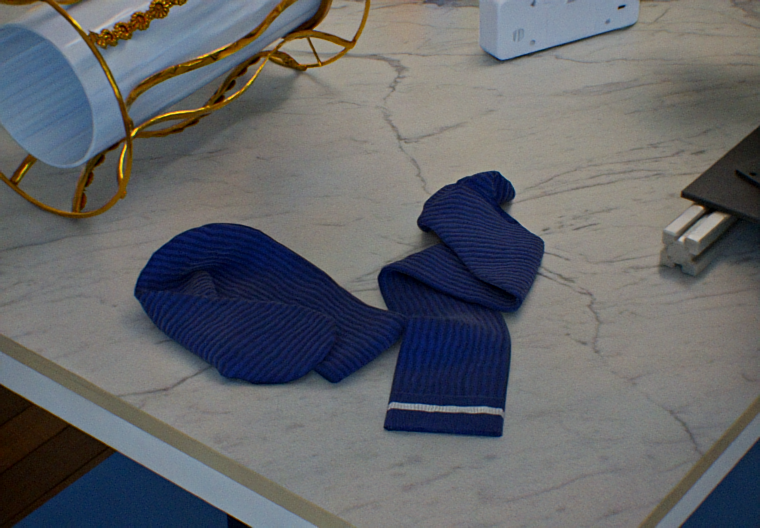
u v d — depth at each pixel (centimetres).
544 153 126.6
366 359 102.9
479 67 139.7
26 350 106.6
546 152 126.7
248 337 104.3
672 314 107.7
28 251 116.5
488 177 116.8
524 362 103.6
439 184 123.0
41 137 121.2
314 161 126.5
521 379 102.1
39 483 219.1
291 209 120.5
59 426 229.4
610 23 144.2
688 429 97.5
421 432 97.9
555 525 90.7
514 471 94.7
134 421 101.7
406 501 92.7
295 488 93.9
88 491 182.5
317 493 93.5
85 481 184.0
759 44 142.1
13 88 121.1
